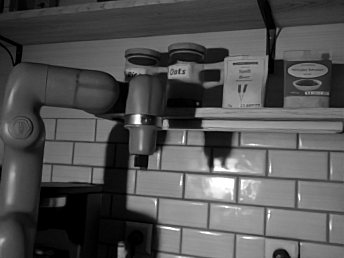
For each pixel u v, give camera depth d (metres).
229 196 1.046
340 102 0.980
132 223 1.122
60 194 0.909
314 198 0.971
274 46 1.057
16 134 0.671
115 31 1.163
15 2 1.154
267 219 1.005
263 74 0.941
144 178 1.139
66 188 0.921
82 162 1.220
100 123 1.215
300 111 0.801
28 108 0.690
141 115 0.746
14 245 0.654
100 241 1.164
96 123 1.223
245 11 0.962
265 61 0.942
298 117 0.801
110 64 1.232
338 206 0.950
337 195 0.954
